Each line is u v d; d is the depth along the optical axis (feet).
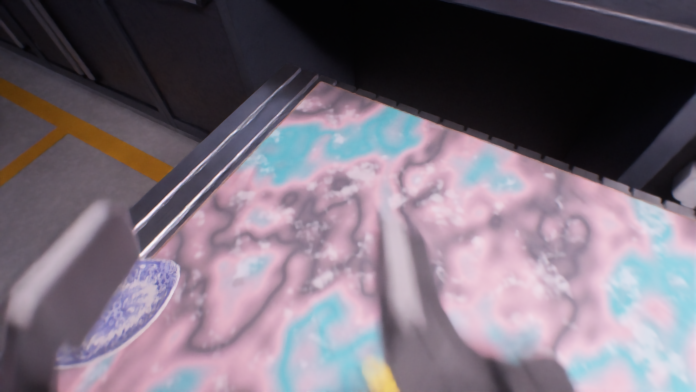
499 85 4.810
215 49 3.883
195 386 1.709
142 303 1.919
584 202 2.140
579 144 4.505
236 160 2.514
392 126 2.569
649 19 1.748
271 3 3.700
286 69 3.000
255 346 1.795
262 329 1.840
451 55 4.848
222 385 1.705
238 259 2.064
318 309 1.880
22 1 5.519
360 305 1.879
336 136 2.546
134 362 1.783
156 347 1.818
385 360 0.221
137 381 1.734
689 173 2.307
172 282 1.917
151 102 5.832
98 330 1.851
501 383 0.219
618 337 1.719
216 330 1.849
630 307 1.792
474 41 4.541
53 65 6.861
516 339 1.743
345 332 1.809
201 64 4.243
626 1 1.829
